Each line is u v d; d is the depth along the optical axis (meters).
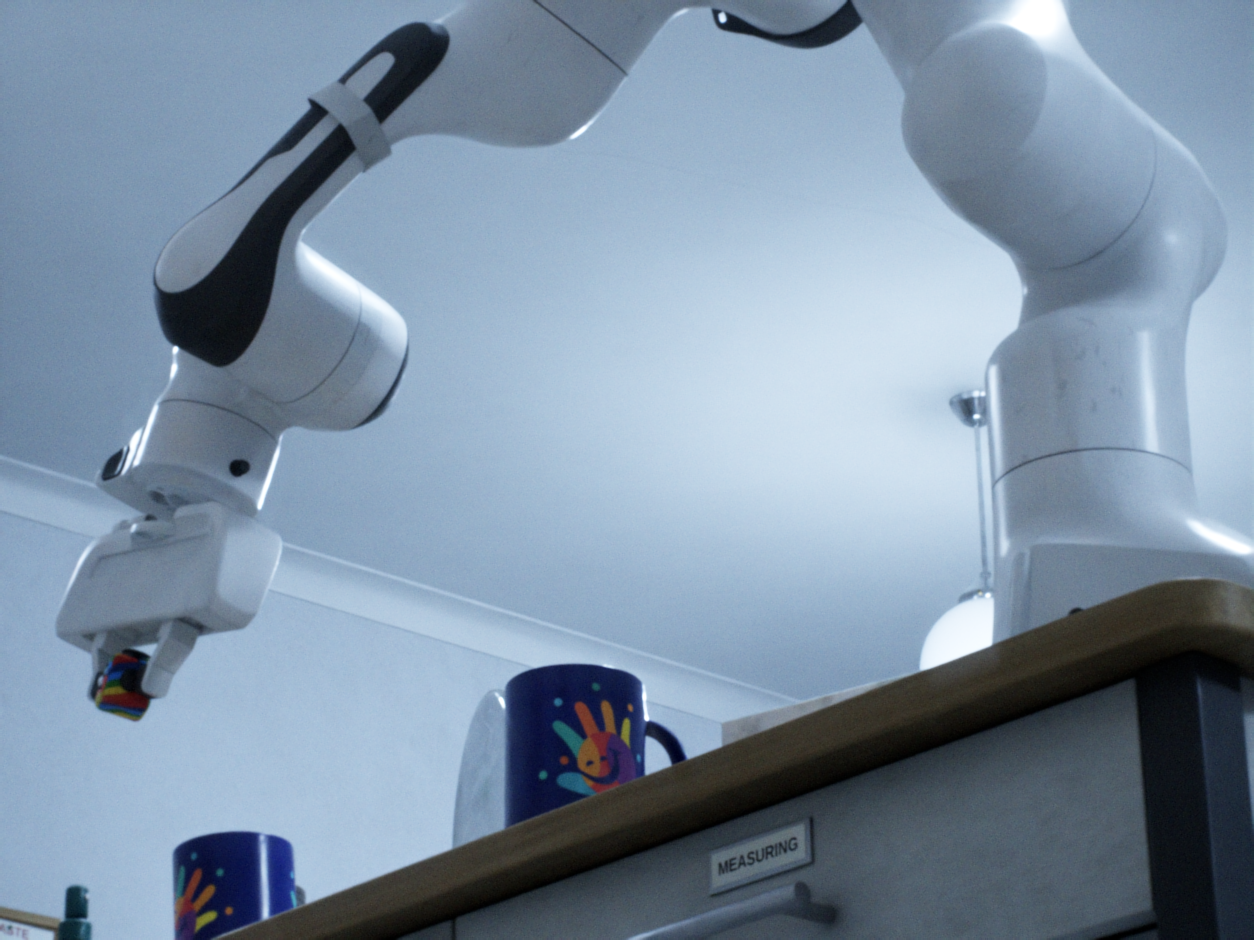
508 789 1.863
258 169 2.090
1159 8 5.379
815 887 1.654
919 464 7.039
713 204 5.972
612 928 1.766
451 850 1.844
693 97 5.624
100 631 2.159
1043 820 1.547
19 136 5.720
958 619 6.451
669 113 5.672
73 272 6.188
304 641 7.453
